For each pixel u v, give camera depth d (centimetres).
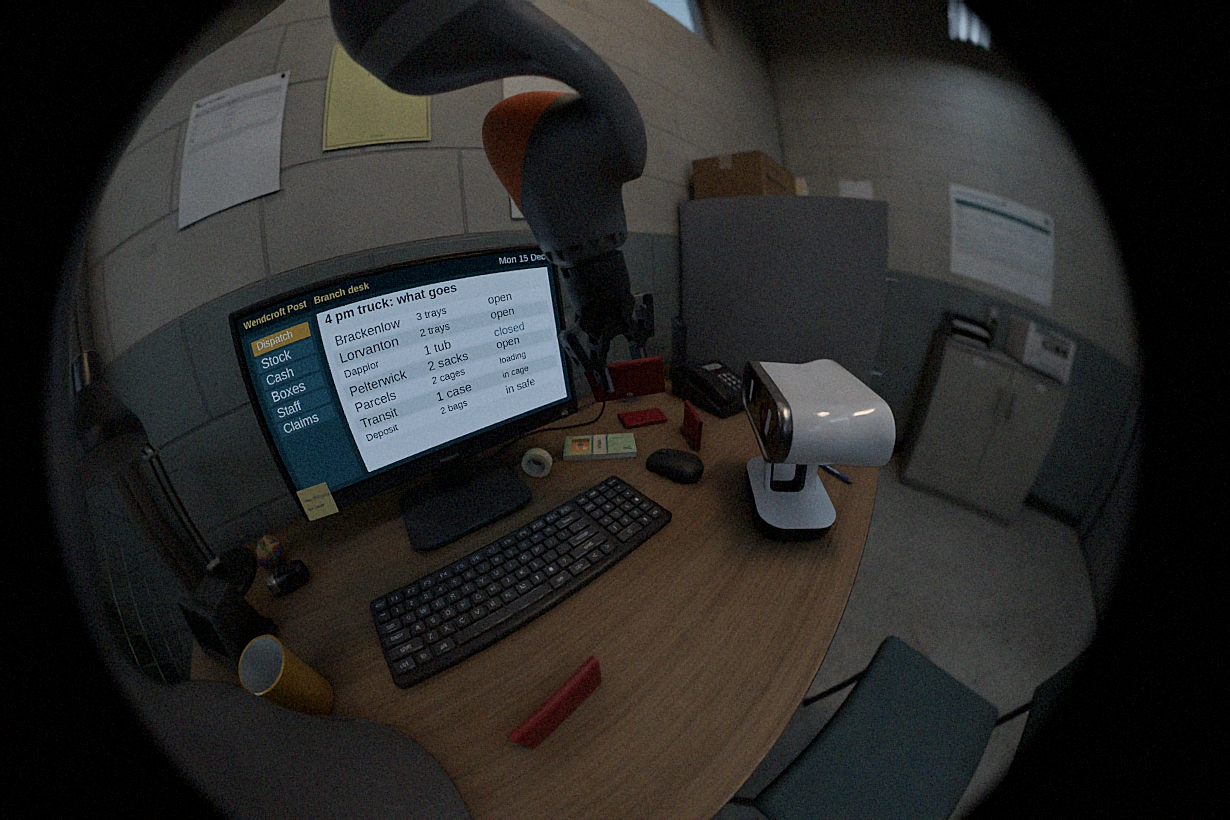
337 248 40.7
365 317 33.6
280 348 27.1
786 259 76.2
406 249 49.6
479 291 42.5
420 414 41.3
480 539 45.0
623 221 29.7
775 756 44.6
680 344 89.7
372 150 37.1
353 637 27.3
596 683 24.2
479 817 11.1
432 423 42.7
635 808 12.7
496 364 47.0
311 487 32.6
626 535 42.2
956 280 96.5
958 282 95.8
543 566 38.2
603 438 67.8
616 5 47.4
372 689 21.7
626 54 59.4
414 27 8.0
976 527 84.5
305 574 34.2
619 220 29.0
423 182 46.4
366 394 35.9
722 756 16.3
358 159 36.2
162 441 22.1
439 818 8.9
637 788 14.7
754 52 100.4
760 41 101.6
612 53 56.8
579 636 30.6
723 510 47.0
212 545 31.3
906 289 125.8
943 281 103.9
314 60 18.3
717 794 12.7
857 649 66.2
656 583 36.6
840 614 26.7
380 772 9.9
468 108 44.5
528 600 33.4
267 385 26.7
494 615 31.3
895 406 153.9
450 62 11.7
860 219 55.1
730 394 73.6
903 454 145.6
